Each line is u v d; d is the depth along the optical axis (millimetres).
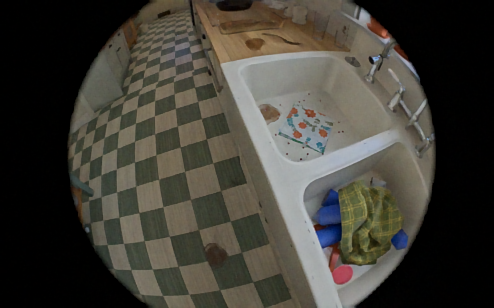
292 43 682
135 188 1310
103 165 1399
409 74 411
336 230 455
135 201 1257
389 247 423
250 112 490
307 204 563
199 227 1193
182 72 1991
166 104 1736
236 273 1044
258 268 1063
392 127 482
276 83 716
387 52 315
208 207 1264
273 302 932
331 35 779
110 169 1382
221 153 1468
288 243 372
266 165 417
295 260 350
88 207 1176
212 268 1056
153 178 1358
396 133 470
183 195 1301
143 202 1258
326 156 430
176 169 1399
